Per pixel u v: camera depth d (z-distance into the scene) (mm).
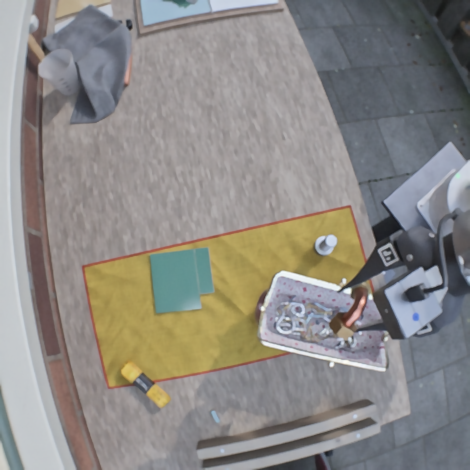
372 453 1321
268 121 672
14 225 221
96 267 619
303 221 635
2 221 216
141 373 572
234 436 554
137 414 571
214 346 594
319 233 631
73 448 490
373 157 1575
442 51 1716
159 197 644
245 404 576
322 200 643
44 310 557
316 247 605
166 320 602
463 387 1368
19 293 209
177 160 657
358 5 1769
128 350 592
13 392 194
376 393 576
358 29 1727
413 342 1417
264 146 662
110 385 579
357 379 582
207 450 517
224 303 608
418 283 254
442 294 265
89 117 674
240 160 657
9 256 211
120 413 571
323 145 663
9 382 195
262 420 570
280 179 650
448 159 624
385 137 1596
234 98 682
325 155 659
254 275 617
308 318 595
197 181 649
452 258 264
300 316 592
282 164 655
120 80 670
